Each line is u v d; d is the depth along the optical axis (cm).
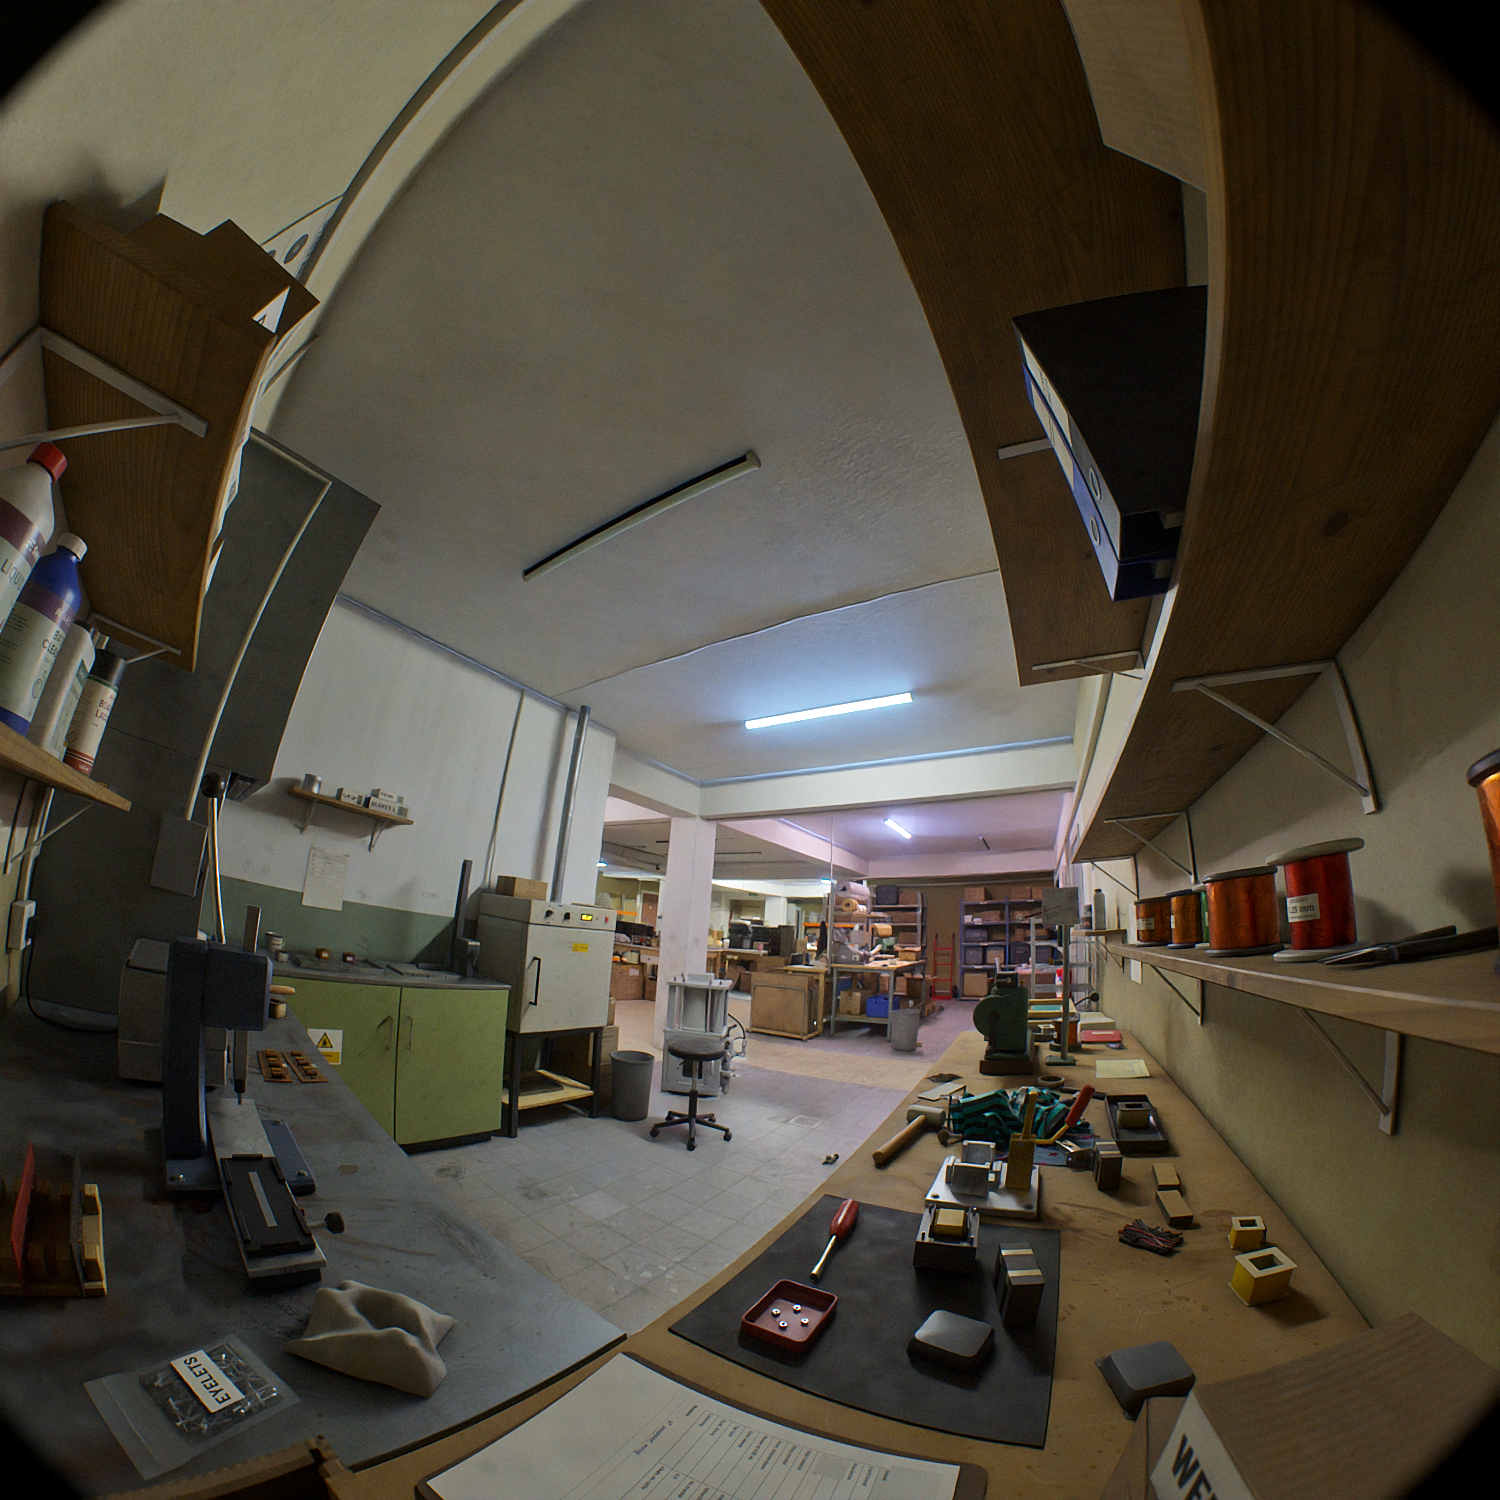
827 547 186.9
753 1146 236.8
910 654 256.8
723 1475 14.2
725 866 964.8
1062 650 123.0
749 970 1014.5
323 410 114.7
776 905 1559.0
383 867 227.3
